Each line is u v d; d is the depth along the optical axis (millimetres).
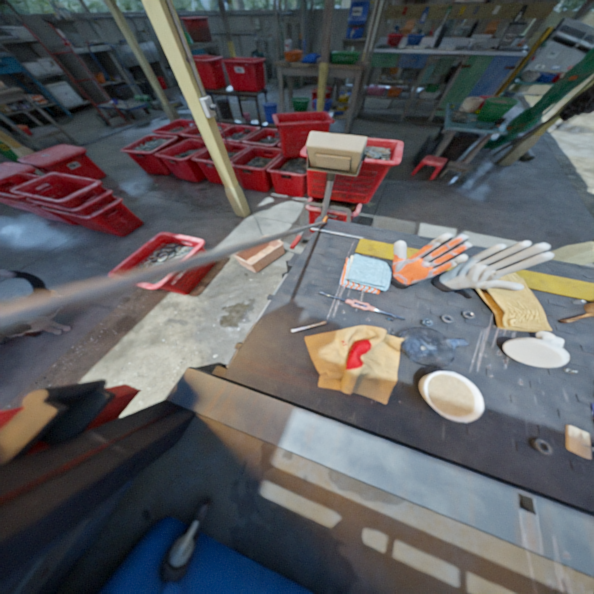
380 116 3447
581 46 2295
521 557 269
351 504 299
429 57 2614
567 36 2260
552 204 1892
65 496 165
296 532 284
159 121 3409
